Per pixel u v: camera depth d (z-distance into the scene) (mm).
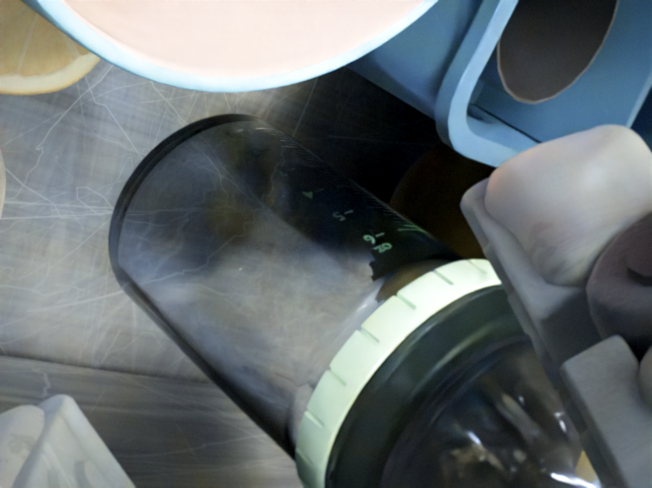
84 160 298
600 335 58
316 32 162
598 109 266
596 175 71
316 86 337
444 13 221
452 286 240
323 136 347
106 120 297
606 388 51
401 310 236
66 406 85
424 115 372
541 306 62
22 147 285
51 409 86
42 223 297
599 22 256
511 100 285
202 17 166
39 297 306
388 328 234
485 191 79
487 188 79
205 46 156
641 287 56
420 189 345
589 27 257
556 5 265
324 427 233
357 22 163
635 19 266
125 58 137
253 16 168
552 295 62
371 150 363
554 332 62
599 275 59
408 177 356
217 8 170
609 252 61
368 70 235
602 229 64
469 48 211
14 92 273
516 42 268
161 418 316
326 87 340
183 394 340
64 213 300
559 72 256
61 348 318
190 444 308
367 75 238
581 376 53
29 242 297
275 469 318
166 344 342
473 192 82
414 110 368
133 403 316
